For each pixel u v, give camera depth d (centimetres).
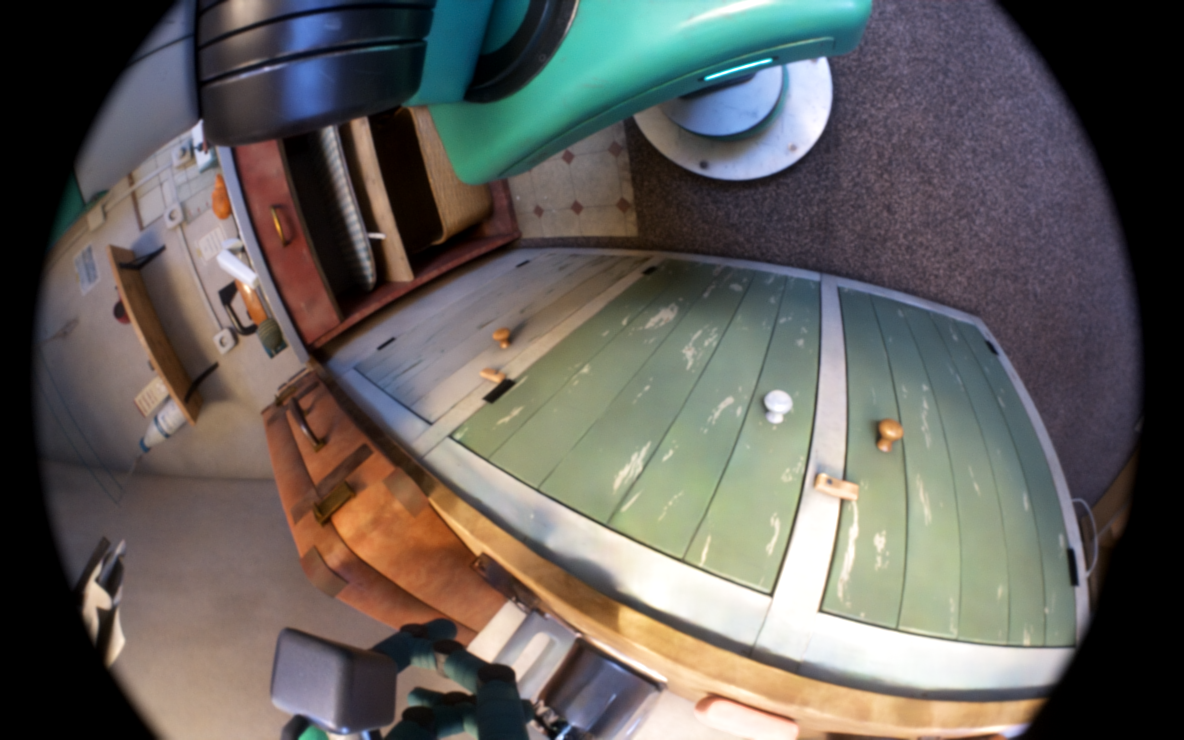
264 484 86.2
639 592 22.5
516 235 112.2
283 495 27.9
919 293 50.7
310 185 81.9
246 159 35.2
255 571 50.0
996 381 26.8
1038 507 11.1
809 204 58.3
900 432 24.3
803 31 6.5
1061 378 23.4
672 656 16.5
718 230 75.9
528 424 40.2
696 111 49.9
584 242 102.1
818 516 23.6
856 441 28.6
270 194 43.7
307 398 45.0
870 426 29.5
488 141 17.6
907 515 20.2
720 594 20.9
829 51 7.9
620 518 28.2
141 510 30.5
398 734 7.4
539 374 48.4
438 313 78.1
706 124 50.6
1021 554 9.8
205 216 51.2
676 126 61.1
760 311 53.8
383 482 28.7
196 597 28.6
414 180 107.5
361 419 43.2
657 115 61.6
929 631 11.4
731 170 61.0
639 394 41.4
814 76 37.0
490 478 34.2
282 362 92.2
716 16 7.4
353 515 25.6
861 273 58.8
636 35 9.6
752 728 14.1
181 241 45.5
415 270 97.6
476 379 50.3
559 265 91.0
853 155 45.1
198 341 60.7
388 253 84.9
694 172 70.0
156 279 40.6
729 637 18.0
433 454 38.3
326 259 98.0
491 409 43.6
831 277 62.8
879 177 44.0
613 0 8.6
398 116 76.4
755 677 13.8
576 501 30.4
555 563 25.6
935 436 25.1
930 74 21.1
